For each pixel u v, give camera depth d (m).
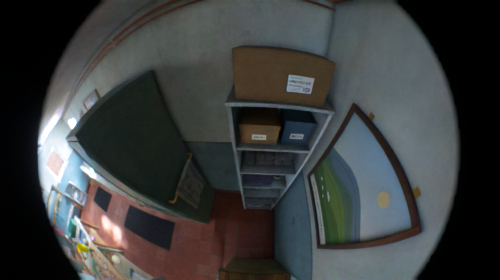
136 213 1.639
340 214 0.367
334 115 0.472
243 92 0.419
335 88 0.435
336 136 0.444
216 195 2.057
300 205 0.818
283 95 0.414
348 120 0.363
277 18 0.340
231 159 1.258
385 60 0.135
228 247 1.490
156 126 0.675
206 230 1.649
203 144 1.093
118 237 1.175
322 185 0.550
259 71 0.352
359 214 0.266
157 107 0.657
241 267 0.880
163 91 0.662
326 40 0.378
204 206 1.563
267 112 0.634
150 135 0.625
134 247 1.177
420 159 0.084
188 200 1.005
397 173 0.149
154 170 0.671
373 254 0.144
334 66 0.290
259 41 0.447
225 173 1.517
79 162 1.325
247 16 0.343
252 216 1.827
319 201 0.555
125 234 1.284
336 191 0.426
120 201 1.722
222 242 1.538
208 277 1.132
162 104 0.703
